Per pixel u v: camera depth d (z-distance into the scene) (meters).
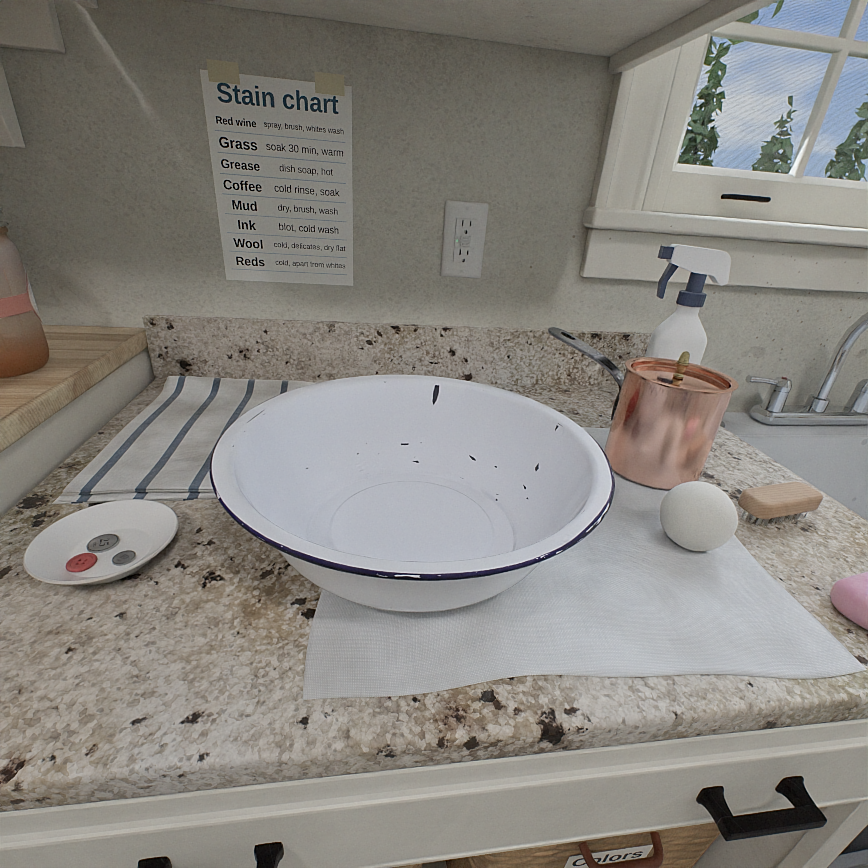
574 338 0.663
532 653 0.349
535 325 0.853
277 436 0.473
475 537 0.460
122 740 0.277
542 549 0.303
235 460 0.387
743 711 0.323
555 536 0.317
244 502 0.328
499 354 0.846
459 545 0.448
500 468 0.540
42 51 0.597
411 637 0.355
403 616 0.372
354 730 0.291
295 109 0.658
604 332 0.864
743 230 0.779
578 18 0.551
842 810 0.519
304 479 0.499
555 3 0.516
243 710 0.297
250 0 0.574
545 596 0.402
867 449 0.936
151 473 0.516
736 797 0.402
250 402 0.704
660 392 0.527
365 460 0.556
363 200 0.723
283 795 0.319
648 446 0.554
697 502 0.440
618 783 0.362
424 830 0.355
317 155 0.687
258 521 0.310
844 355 0.895
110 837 0.304
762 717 0.328
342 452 0.545
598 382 0.899
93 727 0.282
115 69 0.614
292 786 0.314
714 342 0.918
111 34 0.598
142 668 0.318
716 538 0.436
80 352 0.637
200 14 0.601
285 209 0.713
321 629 0.355
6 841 0.295
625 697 0.324
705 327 0.901
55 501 0.469
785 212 0.874
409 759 0.293
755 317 0.906
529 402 0.526
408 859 0.387
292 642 0.344
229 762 0.272
